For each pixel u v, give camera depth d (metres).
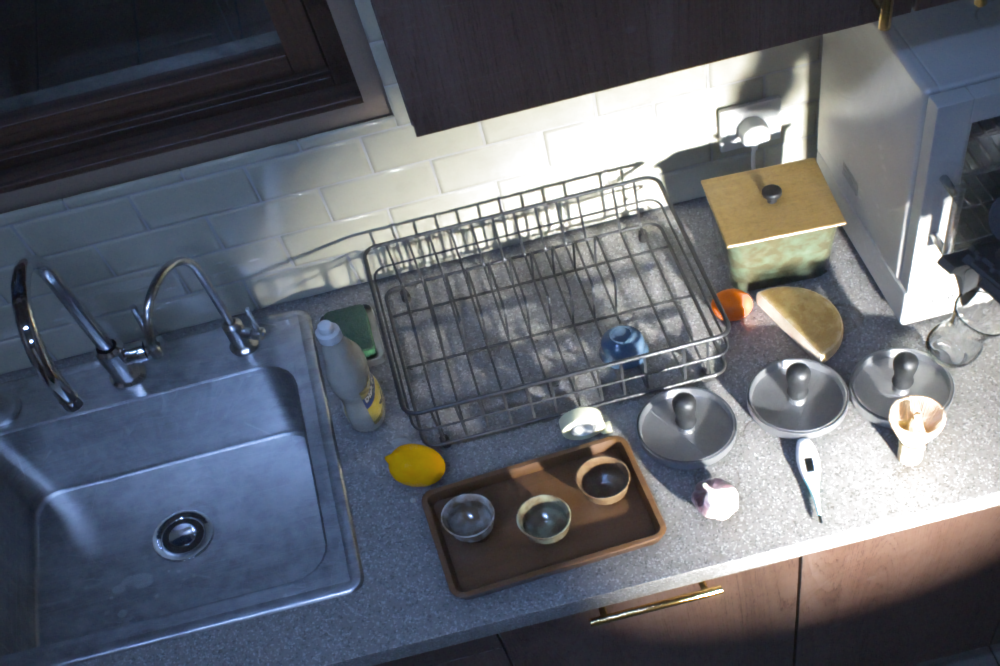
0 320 1.823
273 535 1.876
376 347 1.845
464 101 1.250
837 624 1.934
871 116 1.575
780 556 1.580
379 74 1.617
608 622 1.626
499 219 1.874
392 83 1.618
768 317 1.778
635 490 1.635
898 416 1.563
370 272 1.778
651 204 1.919
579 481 1.611
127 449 1.940
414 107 1.243
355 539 1.657
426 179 1.773
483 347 1.795
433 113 1.254
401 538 1.650
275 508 1.904
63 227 1.701
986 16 1.446
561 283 1.872
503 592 1.581
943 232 1.562
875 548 1.725
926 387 1.661
